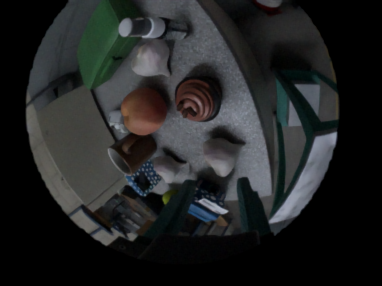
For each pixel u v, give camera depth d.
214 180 0.285
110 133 0.415
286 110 0.721
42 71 0.217
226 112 0.213
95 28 0.183
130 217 1.307
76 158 0.289
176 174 0.285
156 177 0.374
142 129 0.214
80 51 0.240
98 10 0.163
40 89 0.272
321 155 0.114
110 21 0.159
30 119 0.285
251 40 0.853
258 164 0.216
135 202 0.884
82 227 0.588
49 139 0.222
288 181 1.054
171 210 0.078
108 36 0.172
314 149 0.126
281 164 0.463
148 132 0.226
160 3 0.186
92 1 0.169
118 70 0.299
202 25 0.176
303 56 0.643
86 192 0.265
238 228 1.971
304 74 0.559
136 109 0.207
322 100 0.629
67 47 0.267
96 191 0.295
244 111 0.198
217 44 0.179
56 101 0.274
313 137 0.131
